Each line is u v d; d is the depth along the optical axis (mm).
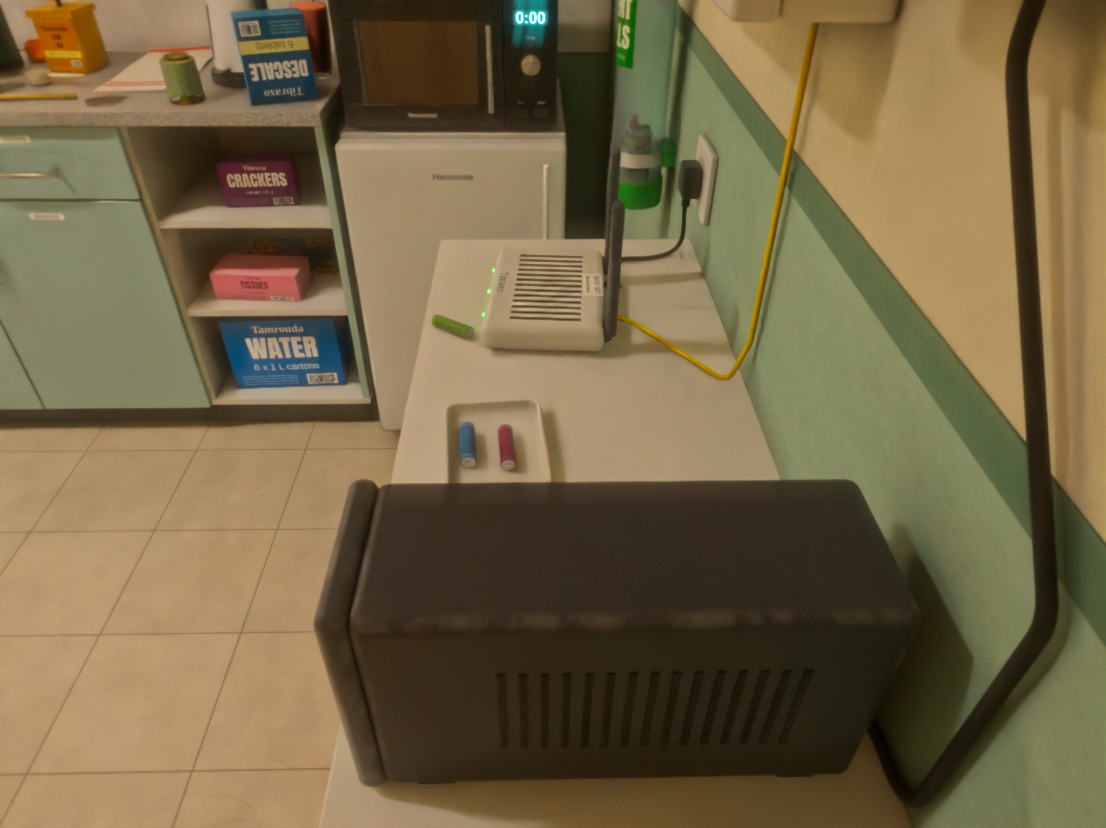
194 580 1745
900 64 444
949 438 393
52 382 2018
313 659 1585
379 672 372
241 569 1771
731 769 440
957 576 387
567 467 672
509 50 1570
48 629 1637
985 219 362
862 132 496
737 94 789
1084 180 297
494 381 773
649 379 778
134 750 1428
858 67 501
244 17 1524
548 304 825
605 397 753
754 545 390
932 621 411
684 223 962
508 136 1681
